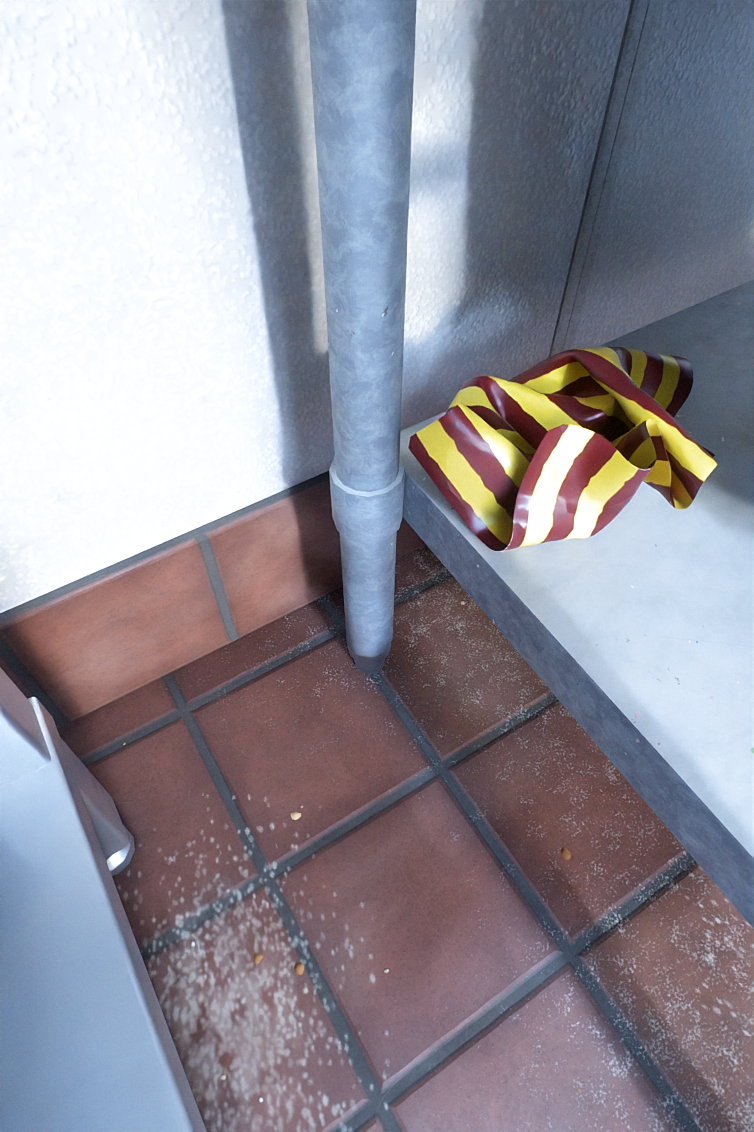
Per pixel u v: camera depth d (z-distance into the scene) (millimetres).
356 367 369
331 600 697
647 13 444
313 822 567
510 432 418
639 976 502
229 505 550
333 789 583
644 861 549
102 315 391
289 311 456
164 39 319
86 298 380
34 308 369
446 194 459
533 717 622
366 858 550
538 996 495
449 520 431
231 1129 450
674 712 355
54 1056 309
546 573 407
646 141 522
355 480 436
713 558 414
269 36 341
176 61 327
